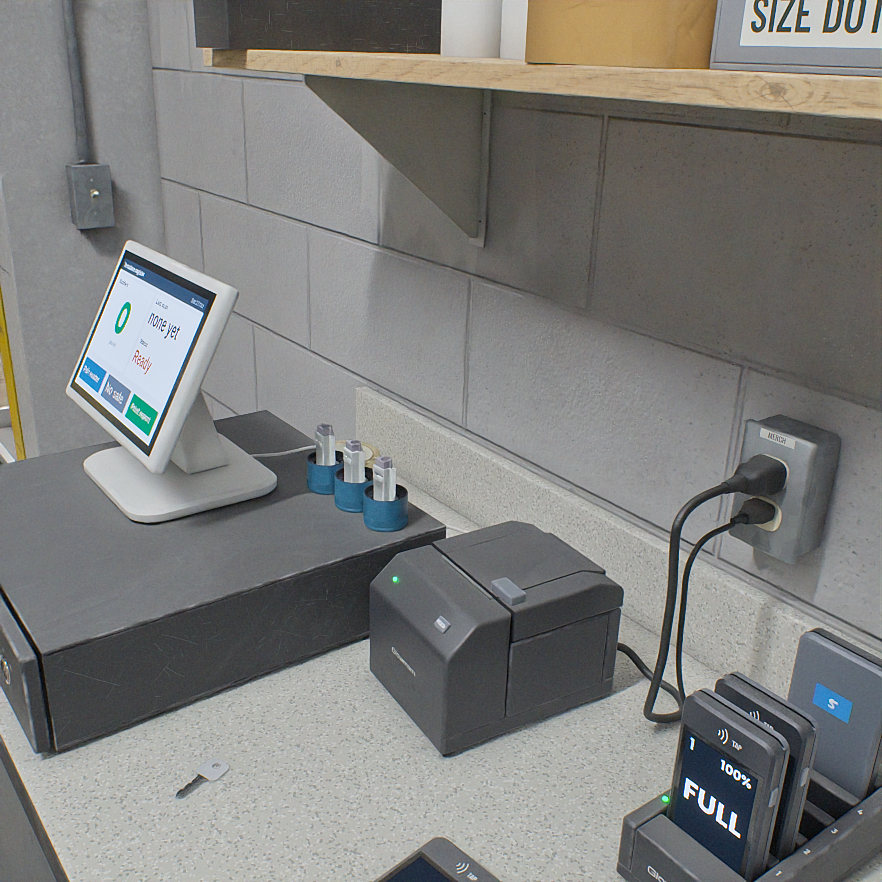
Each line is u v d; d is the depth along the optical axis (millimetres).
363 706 890
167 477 1054
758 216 832
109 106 1805
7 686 851
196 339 915
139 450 940
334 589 941
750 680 671
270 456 1158
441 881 682
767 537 839
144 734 846
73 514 1003
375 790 790
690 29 546
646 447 995
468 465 1224
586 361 1040
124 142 1843
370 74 786
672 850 665
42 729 800
